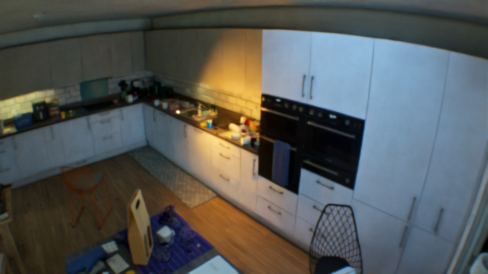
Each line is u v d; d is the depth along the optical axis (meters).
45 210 3.445
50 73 4.077
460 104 1.513
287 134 2.778
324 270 2.160
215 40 3.623
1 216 2.029
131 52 5.092
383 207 2.123
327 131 2.454
